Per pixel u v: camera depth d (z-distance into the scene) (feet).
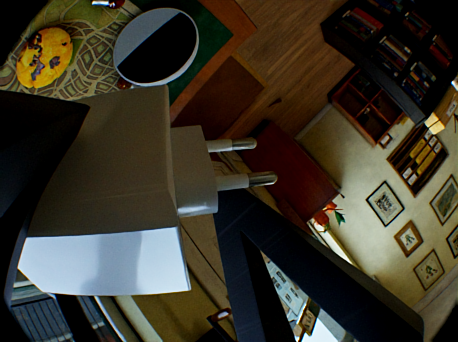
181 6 0.885
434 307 6.356
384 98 8.697
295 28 4.478
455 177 7.092
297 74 6.363
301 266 0.168
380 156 9.168
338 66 7.586
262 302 0.187
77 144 0.166
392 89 4.439
